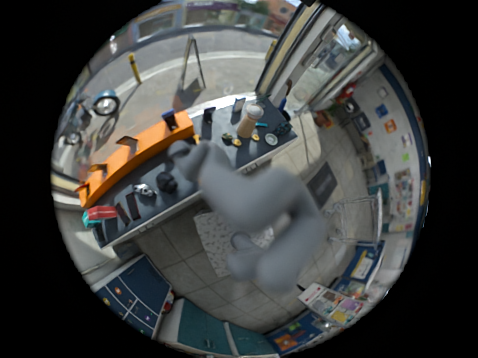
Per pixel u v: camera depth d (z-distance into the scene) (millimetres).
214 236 613
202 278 906
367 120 1460
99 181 357
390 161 1295
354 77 852
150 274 607
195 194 618
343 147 2060
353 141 2370
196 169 332
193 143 681
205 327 377
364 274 665
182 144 344
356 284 1346
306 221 179
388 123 991
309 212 183
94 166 269
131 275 381
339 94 1558
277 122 885
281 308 913
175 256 911
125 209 473
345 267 1363
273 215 150
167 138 554
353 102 1697
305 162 1574
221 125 756
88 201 292
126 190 502
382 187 1556
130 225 459
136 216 482
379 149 1591
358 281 644
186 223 1041
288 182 174
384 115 1015
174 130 560
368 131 1750
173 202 576
